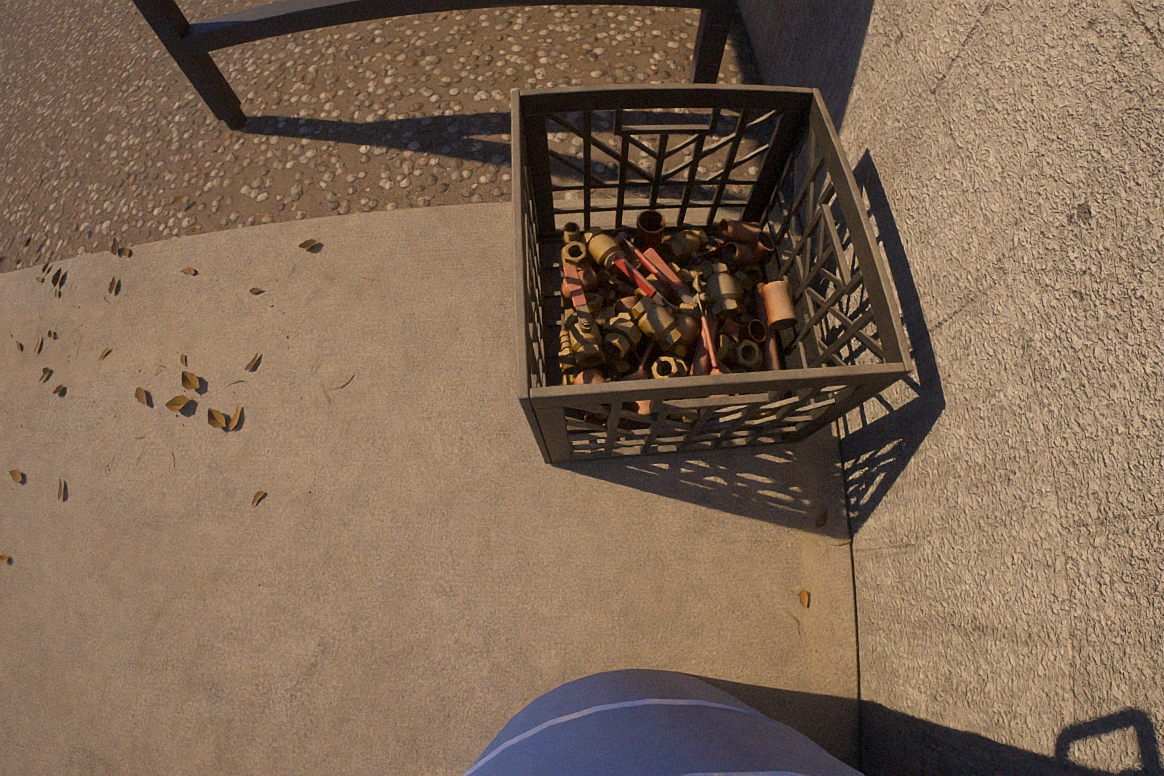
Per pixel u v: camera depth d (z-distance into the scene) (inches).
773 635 24.19
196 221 31.93
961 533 16.86
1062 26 9.98
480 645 24.14
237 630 24.00
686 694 17.32
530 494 26.25
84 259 30.87
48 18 43.66
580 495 26.23
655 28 36.79
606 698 17.28
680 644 24.15
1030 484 13.49
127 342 28.80
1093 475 11.01
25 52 41.63
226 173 33.11
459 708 23.23
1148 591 8.86
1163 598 8.39
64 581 24.27
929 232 18.31
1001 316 14.71
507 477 26.48
